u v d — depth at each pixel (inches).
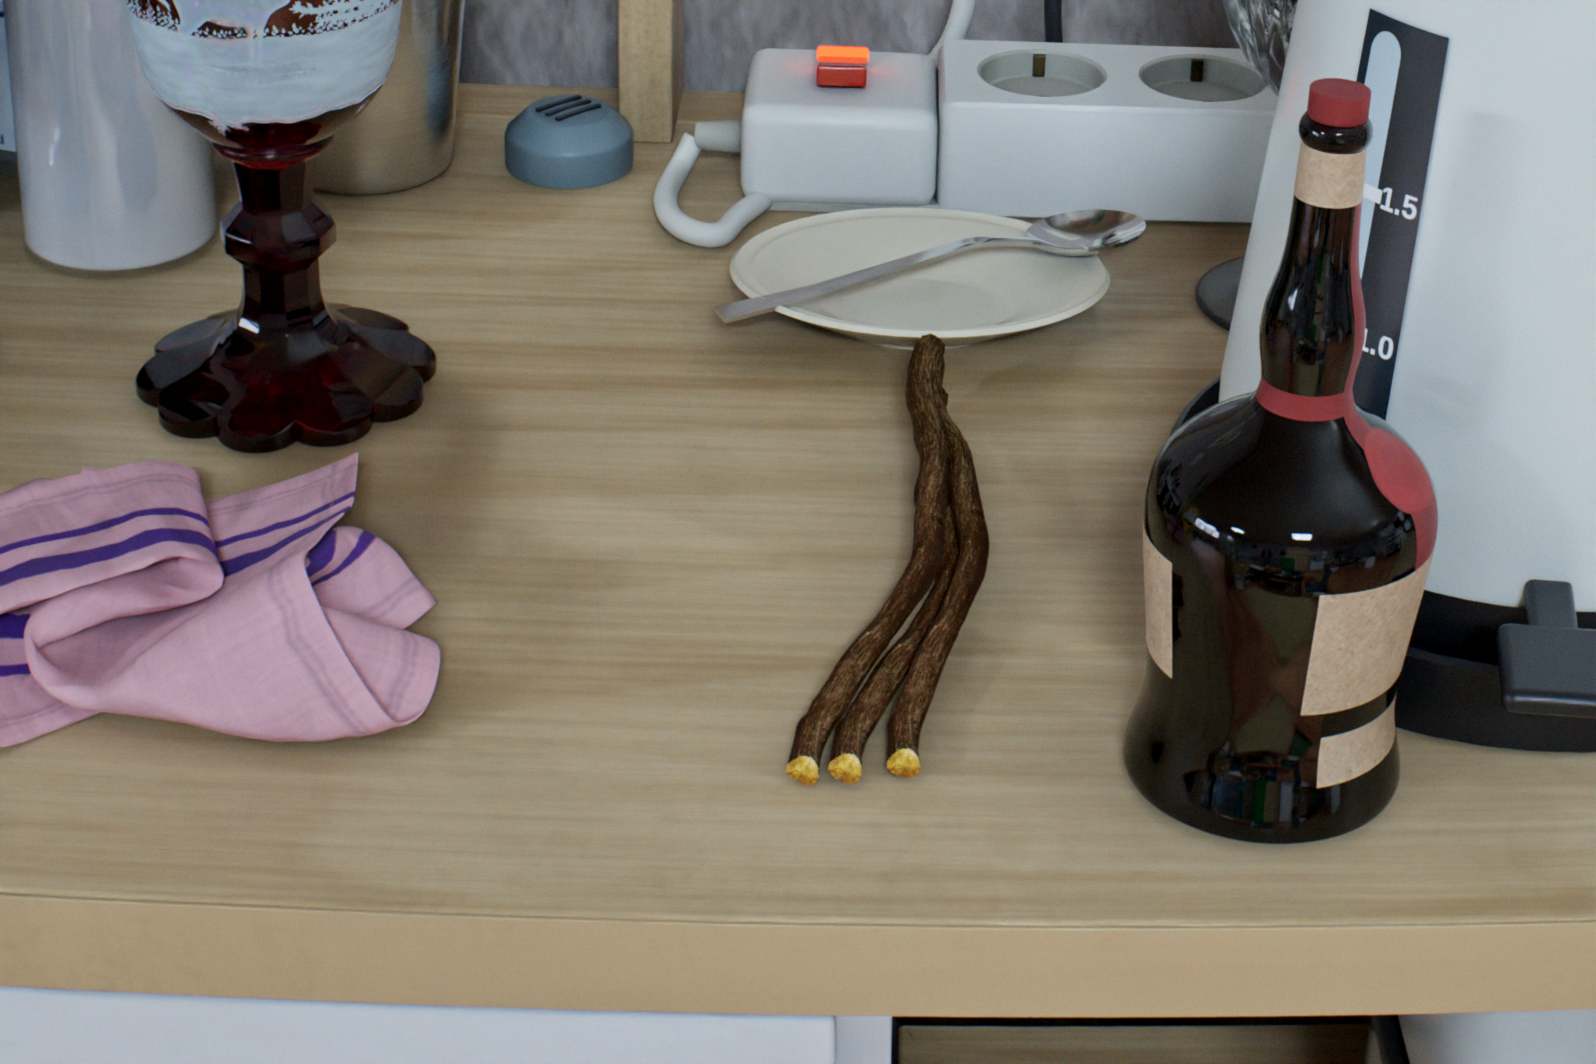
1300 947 22.11
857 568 26.77
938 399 29.00
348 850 21.92
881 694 24.28
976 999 22.01
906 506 27.96
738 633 25.51
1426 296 24.18
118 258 31.15
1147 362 31.35
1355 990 22.33
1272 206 25.84
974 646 25.63
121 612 23.93
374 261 32.24
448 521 26.93
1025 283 32.29
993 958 21.88
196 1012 21.59
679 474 28.20
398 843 22.08
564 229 33.50
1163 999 22.18
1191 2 39.12
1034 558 27.20
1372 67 24.26
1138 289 33.12
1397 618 22.68
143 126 30.80
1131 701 24.96
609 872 22.00
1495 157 23.67
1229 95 35.91
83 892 21.06
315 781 22.75
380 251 32.51
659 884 21.91
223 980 21.35
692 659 25.04
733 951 21.64
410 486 27.49
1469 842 23.25
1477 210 23.82
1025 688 25.04
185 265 31.72
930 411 28.26
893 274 31.19
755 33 38.68
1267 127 34.55
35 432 27.78
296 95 26.87
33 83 30.50
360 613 24.82
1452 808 23.71
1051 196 34.61
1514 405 24.07
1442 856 23.05
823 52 35.09
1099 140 34.41
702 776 23.36
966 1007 22.03
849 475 28.46
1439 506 24.47
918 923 21.77
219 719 22.83
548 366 30.16
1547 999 22.56
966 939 21.79
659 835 22.53
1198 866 22.71
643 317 31.46
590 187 34.72
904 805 23.21
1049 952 21.91
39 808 21.98
